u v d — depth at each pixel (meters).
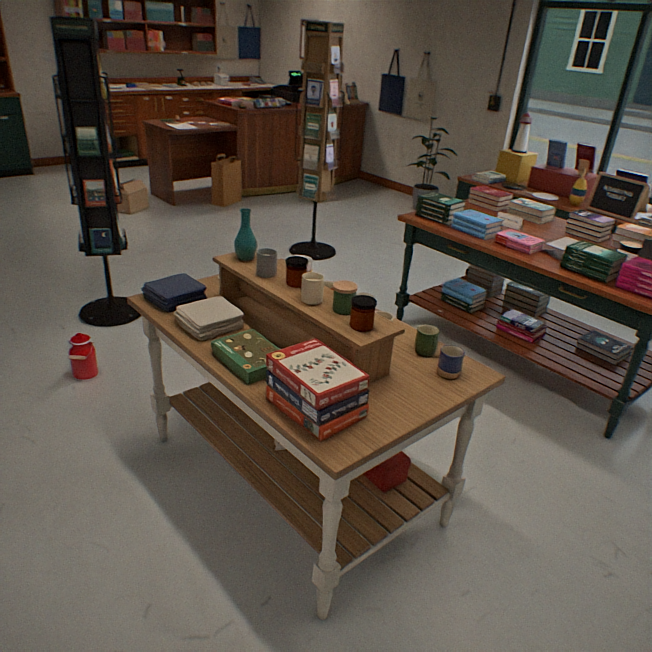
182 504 2.366
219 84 7.698
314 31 4.098
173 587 2.026
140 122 6.950
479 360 3.536
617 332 3.986
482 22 5.553
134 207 5.591
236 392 1.839
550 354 3.250
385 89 6.626
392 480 2.186
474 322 3.544
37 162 6.887
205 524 2.282
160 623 1.905
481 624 1.973
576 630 1.976
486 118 5.801
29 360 3.230
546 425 2.994
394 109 6.606
